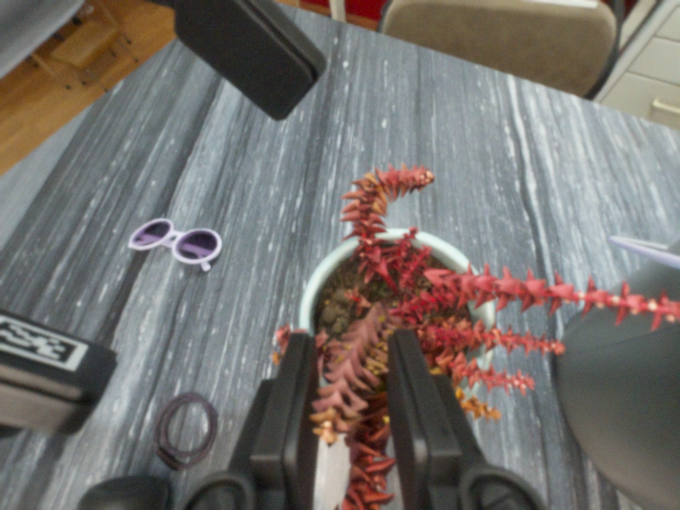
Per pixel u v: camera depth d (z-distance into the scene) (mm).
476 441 57
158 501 278
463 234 395
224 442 328
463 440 58
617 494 272
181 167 505
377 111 504
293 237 424
